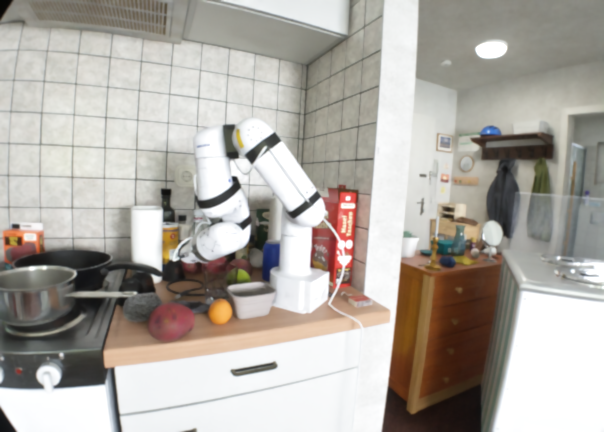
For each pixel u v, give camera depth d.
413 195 3.611
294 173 0.647
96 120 0.966
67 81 0.911
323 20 0.941
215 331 0.621
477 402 1.711
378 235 0.904
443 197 3.875
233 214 0.780
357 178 0.945
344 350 0.759
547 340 1.031
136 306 0.613
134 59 0.993
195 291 0.832
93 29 0.906
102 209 1.004
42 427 0.466
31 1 0.675
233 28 0.968
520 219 3.093
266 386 0.675
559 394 1.011
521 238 3.079
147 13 0.823
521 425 1.073
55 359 0.473
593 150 3.954
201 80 1.099
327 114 1.119
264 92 1.207
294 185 0.648
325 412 0.755
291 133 1.275
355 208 0.936
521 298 1.069
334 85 1.075
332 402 0.761
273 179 0.639
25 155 0.881
